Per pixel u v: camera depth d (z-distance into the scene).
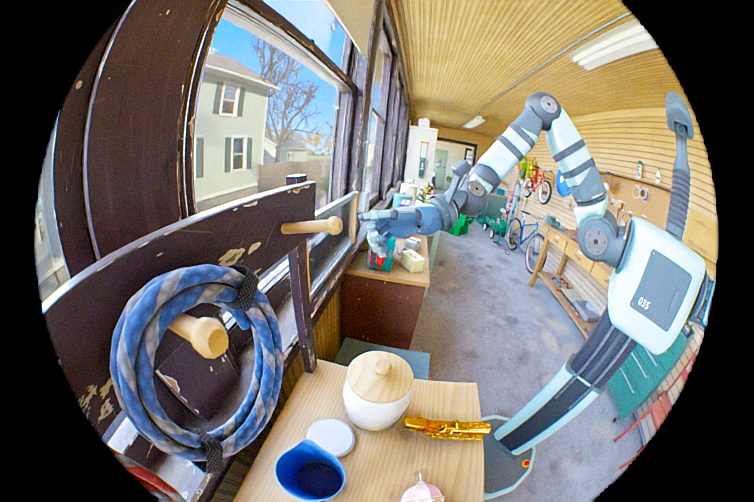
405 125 3.683
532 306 2.093
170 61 0.102
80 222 0.062
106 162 0.076
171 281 0.081
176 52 0.102
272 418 0.439
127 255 0.068
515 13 0.661
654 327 0.123
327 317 0.909
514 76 1.693
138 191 0.131
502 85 2.074
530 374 1.211
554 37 0.695
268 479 0.183
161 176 0.160
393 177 3.052
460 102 3.378
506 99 2.527
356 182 1.068
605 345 0.321
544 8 0.451
